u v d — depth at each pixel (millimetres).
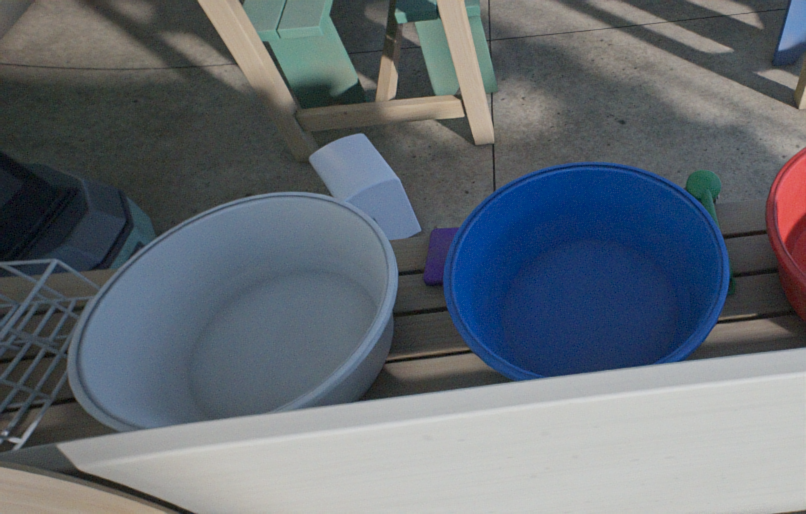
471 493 434
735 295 918
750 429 394
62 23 2746
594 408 341
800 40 2349
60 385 859
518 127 2290
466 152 2220
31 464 328
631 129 2257
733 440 407
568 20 2686
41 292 977
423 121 2330
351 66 2245
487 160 2192
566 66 2496
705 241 816
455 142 2254
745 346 867
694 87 2381
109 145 2307
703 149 2177
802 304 820
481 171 2160
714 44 2537
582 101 2363
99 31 2726
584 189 906
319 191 2131
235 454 335
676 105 2324
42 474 297
